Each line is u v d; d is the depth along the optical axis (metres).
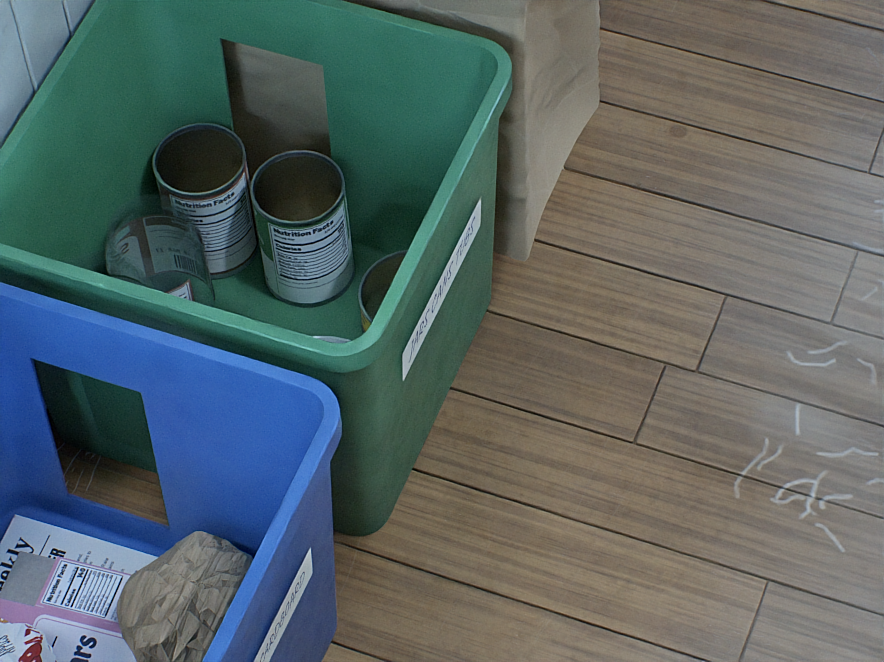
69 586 1.858
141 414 1.864
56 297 1.760
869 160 2.102
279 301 2.035
